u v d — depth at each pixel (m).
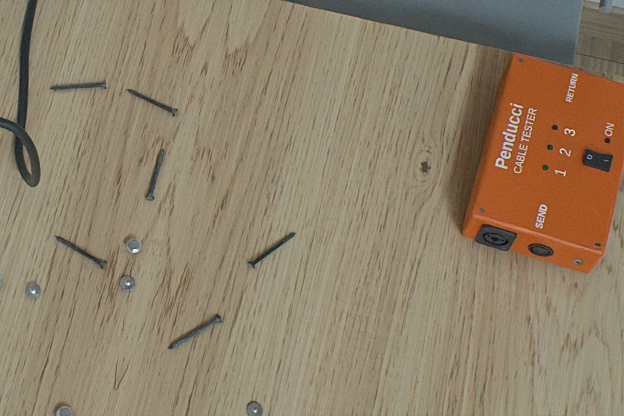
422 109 1.201
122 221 1.157
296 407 1.091
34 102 1.204
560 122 1.149
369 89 1.210
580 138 1.143
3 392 1.096
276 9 1.244
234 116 1.199
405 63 1.221
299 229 1.154
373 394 1.095
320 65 1.220
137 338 1.115
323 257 1.144
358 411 1.089
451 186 1.171
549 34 1.349
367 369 1.104
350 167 1.178
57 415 1.081
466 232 1.139
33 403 1.092
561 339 1.114
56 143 1.188
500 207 1.117
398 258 1.143
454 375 1.102
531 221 1.111
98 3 1.247
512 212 1.115
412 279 1.136
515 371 1.103
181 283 1.134
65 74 1.216
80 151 1.185
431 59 1.222
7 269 1.140
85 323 1.120
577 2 1.364
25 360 1.107
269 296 1.130
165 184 1.172
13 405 1.092
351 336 1.115
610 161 1.128
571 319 1.121
